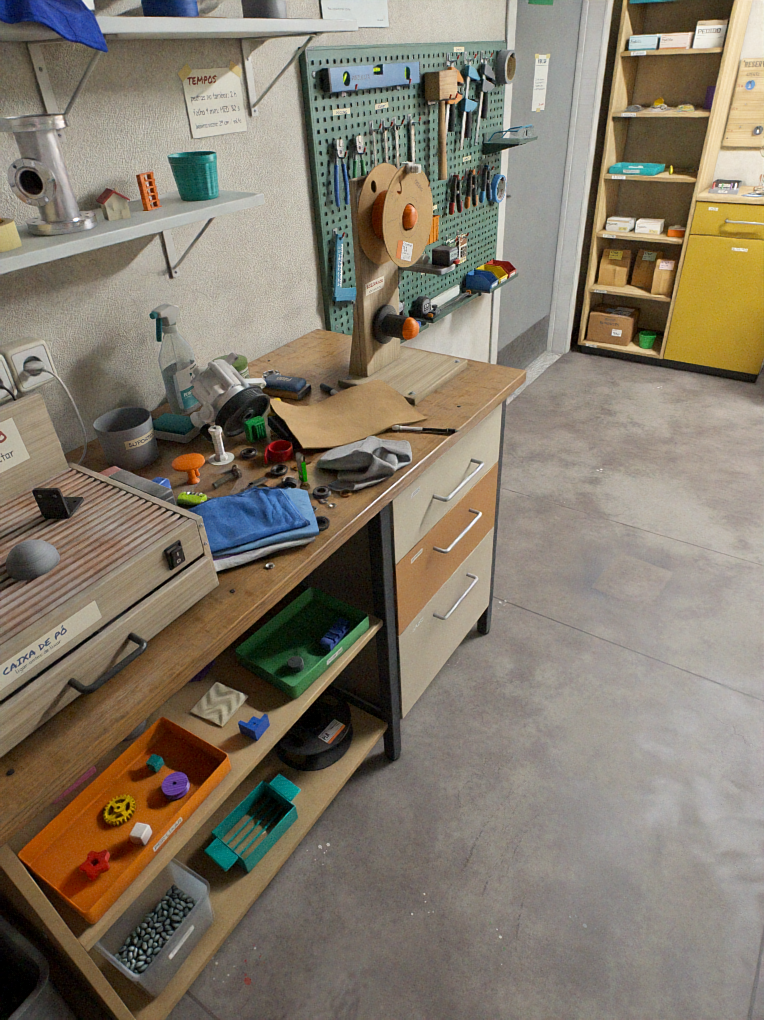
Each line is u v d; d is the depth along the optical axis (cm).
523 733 180.7
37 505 97.4
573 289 378.5
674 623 212.3
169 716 125.5
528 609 220.4
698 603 219.4
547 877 149.1
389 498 121.1
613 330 385.0
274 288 177.3
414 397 147.6
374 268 146.9
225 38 142.5
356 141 181.3
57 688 78.6
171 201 132.4
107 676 80.1
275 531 106.8
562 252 370.6
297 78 162.6
